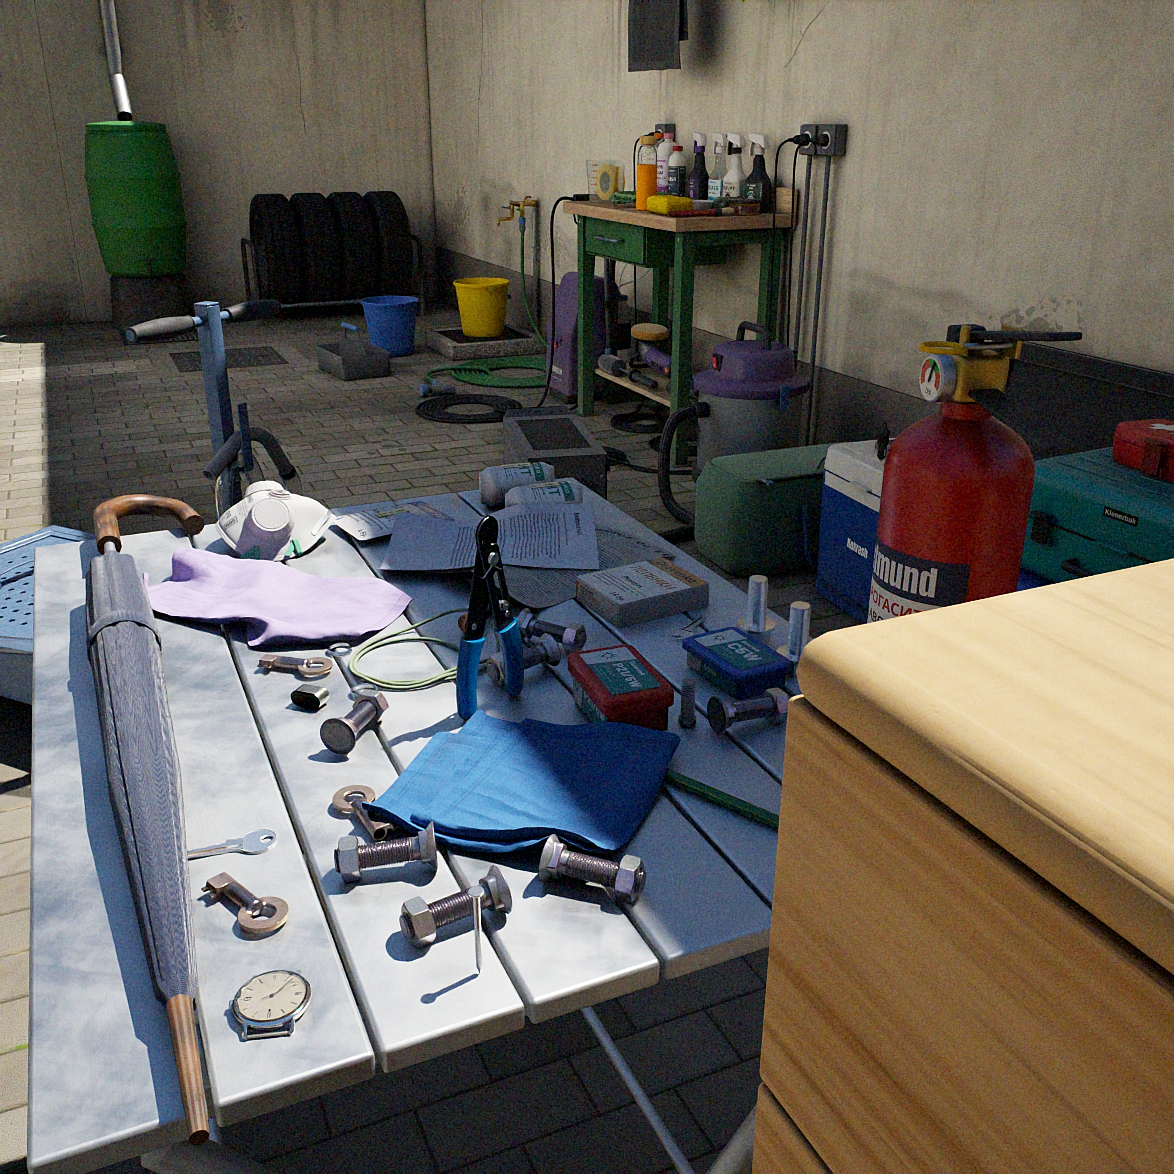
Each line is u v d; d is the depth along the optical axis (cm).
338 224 648.2
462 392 491.7
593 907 61.6
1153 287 252.3
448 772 74.0
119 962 57.5
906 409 334.8
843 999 22.0
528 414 277.1
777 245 373.0
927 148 310.0
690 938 59.3
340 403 472.0
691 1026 147.2
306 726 80.0
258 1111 50.3
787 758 22.5
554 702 83.4
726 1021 148.1
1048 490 207.5
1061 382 276.5
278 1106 50.7
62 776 73.8
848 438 362.7
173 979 52.7
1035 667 19.8
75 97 618.1
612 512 124.0
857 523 260.4
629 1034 145.9
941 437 61.2
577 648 90.8
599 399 479.8
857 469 257.9
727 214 360.3
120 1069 51.0
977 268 300.0
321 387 500.3
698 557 305.9
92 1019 53.9
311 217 636.2
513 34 560.1
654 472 378.8
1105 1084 16.0
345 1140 130.6
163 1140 48.7
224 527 110.5
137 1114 48.7
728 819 69.4
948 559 61.8
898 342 333.5
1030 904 16.8
